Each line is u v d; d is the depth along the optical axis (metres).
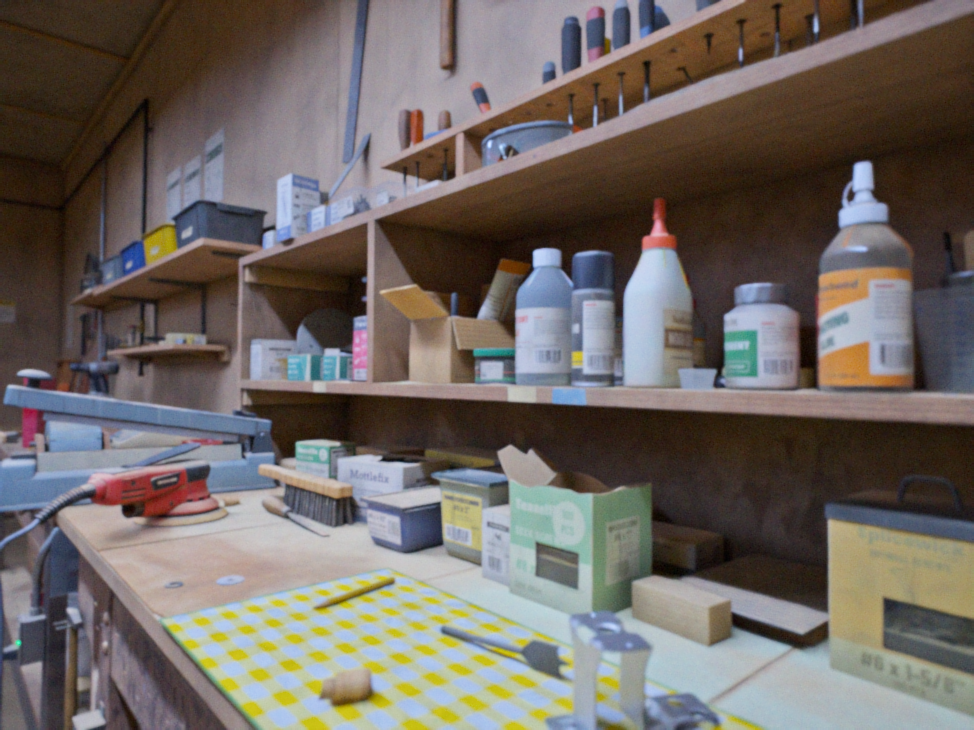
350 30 1.705
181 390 2.788
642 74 0.918
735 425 0.855
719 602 0.603
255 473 1.384
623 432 0.992
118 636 0.929
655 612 0.638
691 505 0.901
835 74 0.530
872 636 0.525
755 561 0.791
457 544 0.861
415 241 1.085
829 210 0.770
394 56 1.537
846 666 0.539
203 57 2.655
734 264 0.860
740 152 0.715
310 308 1.589
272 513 1.151
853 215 0.515
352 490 1.059
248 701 0.484
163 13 3.047
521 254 1.174
